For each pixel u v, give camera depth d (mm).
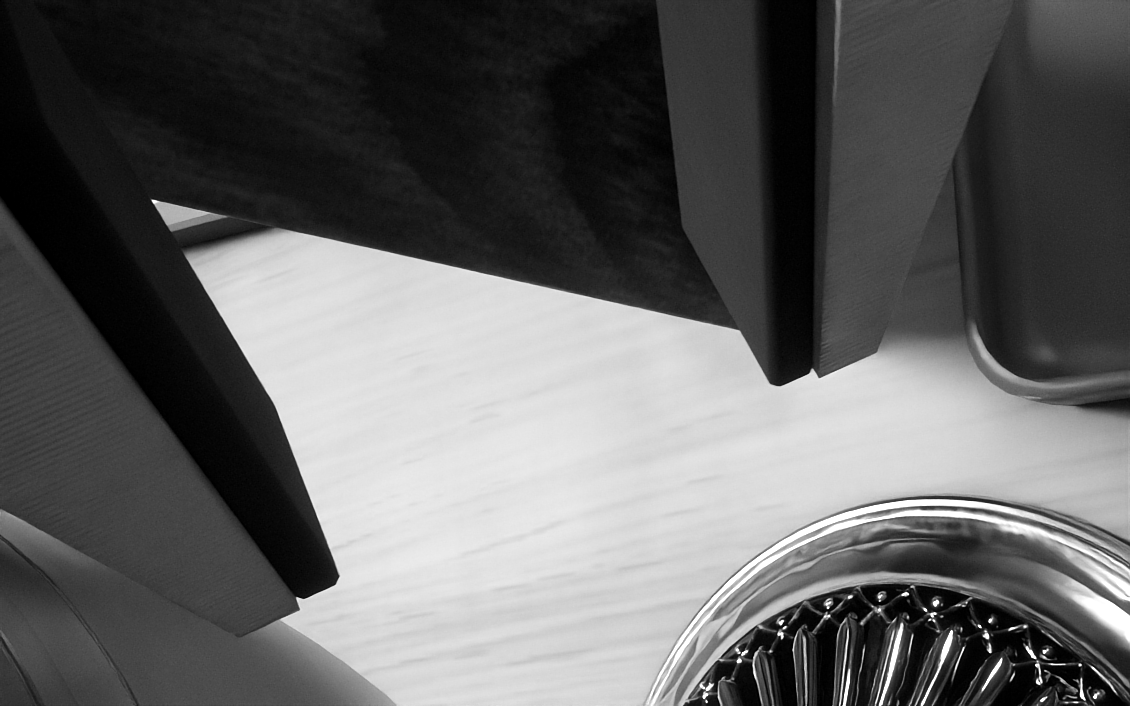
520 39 225
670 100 68
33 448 52
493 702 319
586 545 309
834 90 54
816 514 279
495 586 322
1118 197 250
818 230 62
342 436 354
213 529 61
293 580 68
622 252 252
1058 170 256
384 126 213
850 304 67
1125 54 251
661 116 249
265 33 196
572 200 241
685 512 296
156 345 52
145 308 50
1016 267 258
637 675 298
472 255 230
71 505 55
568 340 318
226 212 200
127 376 52
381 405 347
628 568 302
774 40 52
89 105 54
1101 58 254
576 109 236
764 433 288
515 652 317
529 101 229
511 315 327
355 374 353
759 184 59
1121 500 247
